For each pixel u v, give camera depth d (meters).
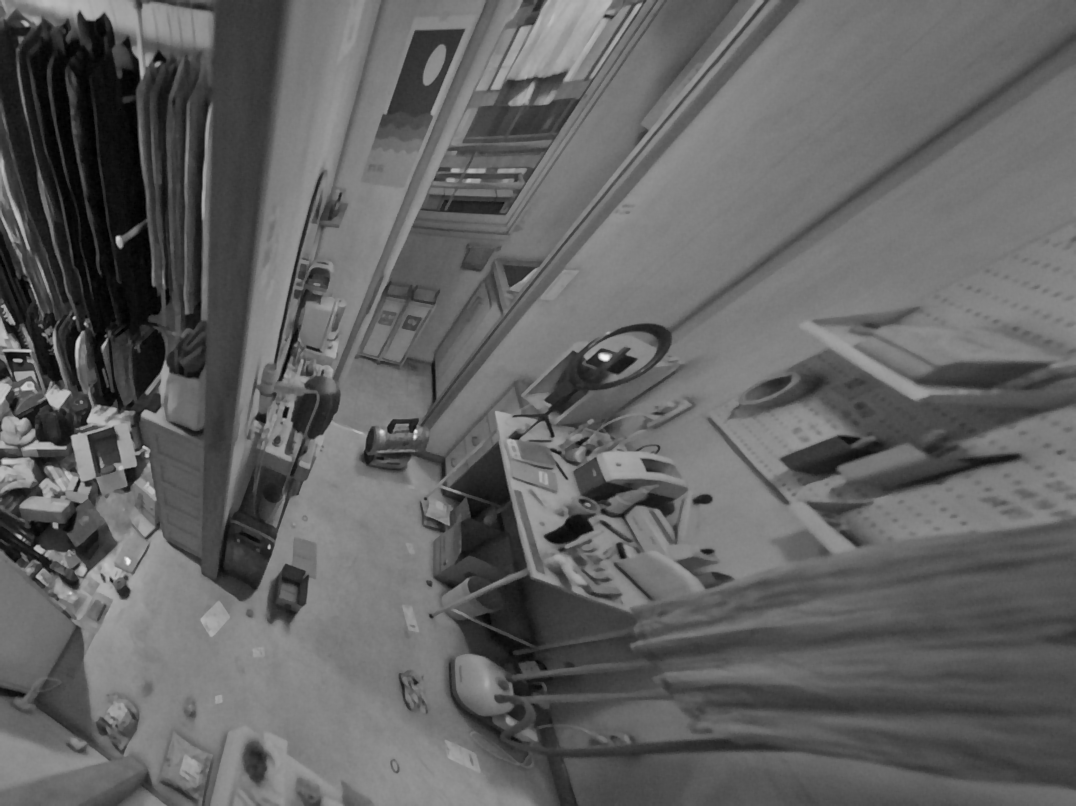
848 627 0.997
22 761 0.939
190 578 2.194
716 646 1.139
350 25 1.095
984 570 0.920
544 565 1.510
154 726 1.718
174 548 2.319
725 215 1.705
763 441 1.499
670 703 1.465
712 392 1.702
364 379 3.606
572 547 1.562
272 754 1.077
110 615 2.031
